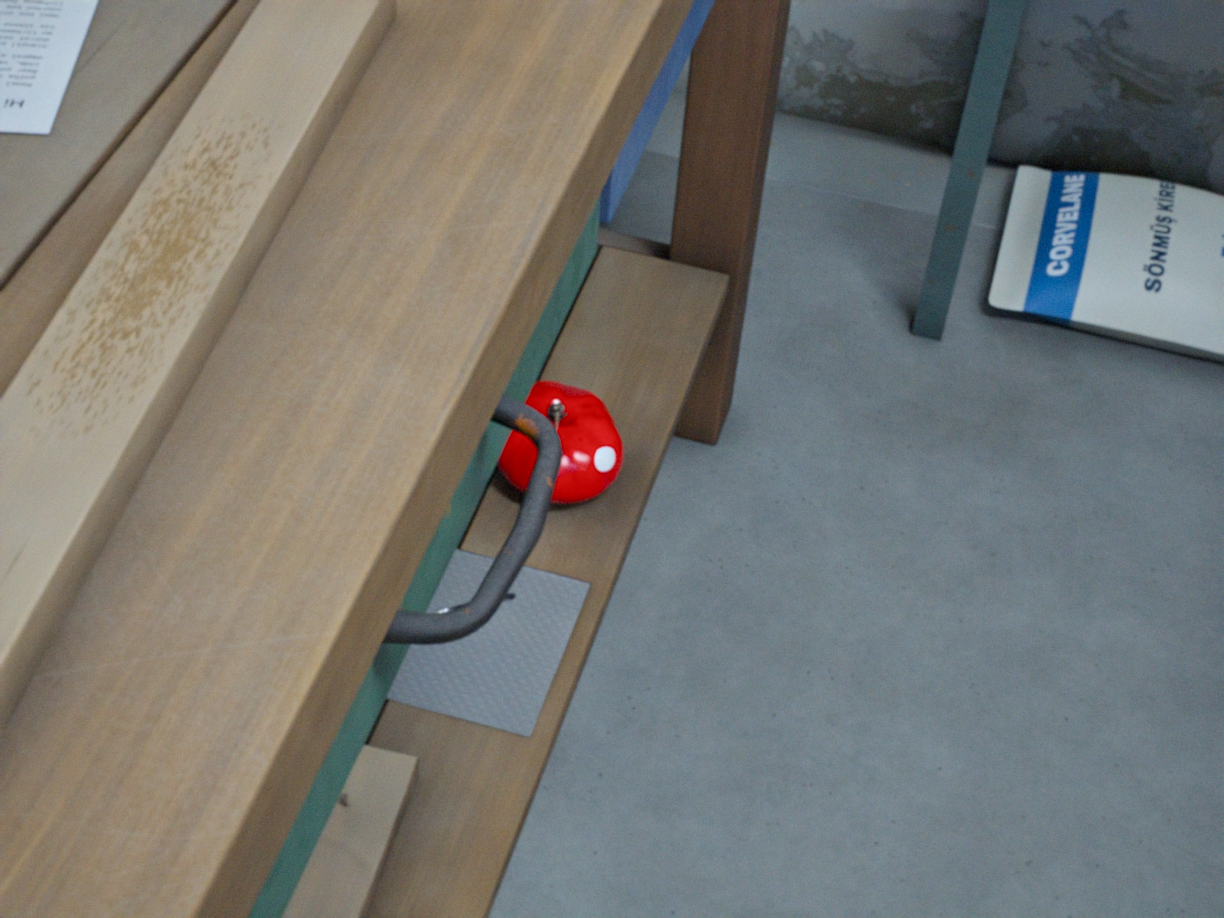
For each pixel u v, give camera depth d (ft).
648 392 5.126
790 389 6.226
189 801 1.666
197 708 1.737
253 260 2.154
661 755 5.161
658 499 5.839
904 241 6.813
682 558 5.673
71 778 1.676
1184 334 6.342
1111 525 5.875
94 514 1.821
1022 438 6.127
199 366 2.040
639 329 5.305
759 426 6.094
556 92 2.462
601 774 5.106
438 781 4.199
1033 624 5.571
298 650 1.792
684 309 5.377
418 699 4.349
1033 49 6.836
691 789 5.088
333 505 1.925
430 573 2.529
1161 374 6.387
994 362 6.380
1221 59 6.654
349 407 2.027
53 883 1.601
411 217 2.262
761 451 6.014
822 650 5.454
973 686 5.394
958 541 5.789
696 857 4.939
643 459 4.945
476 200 2.292
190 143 2.220
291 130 2.250
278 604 1.830
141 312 2.007
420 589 2.496
